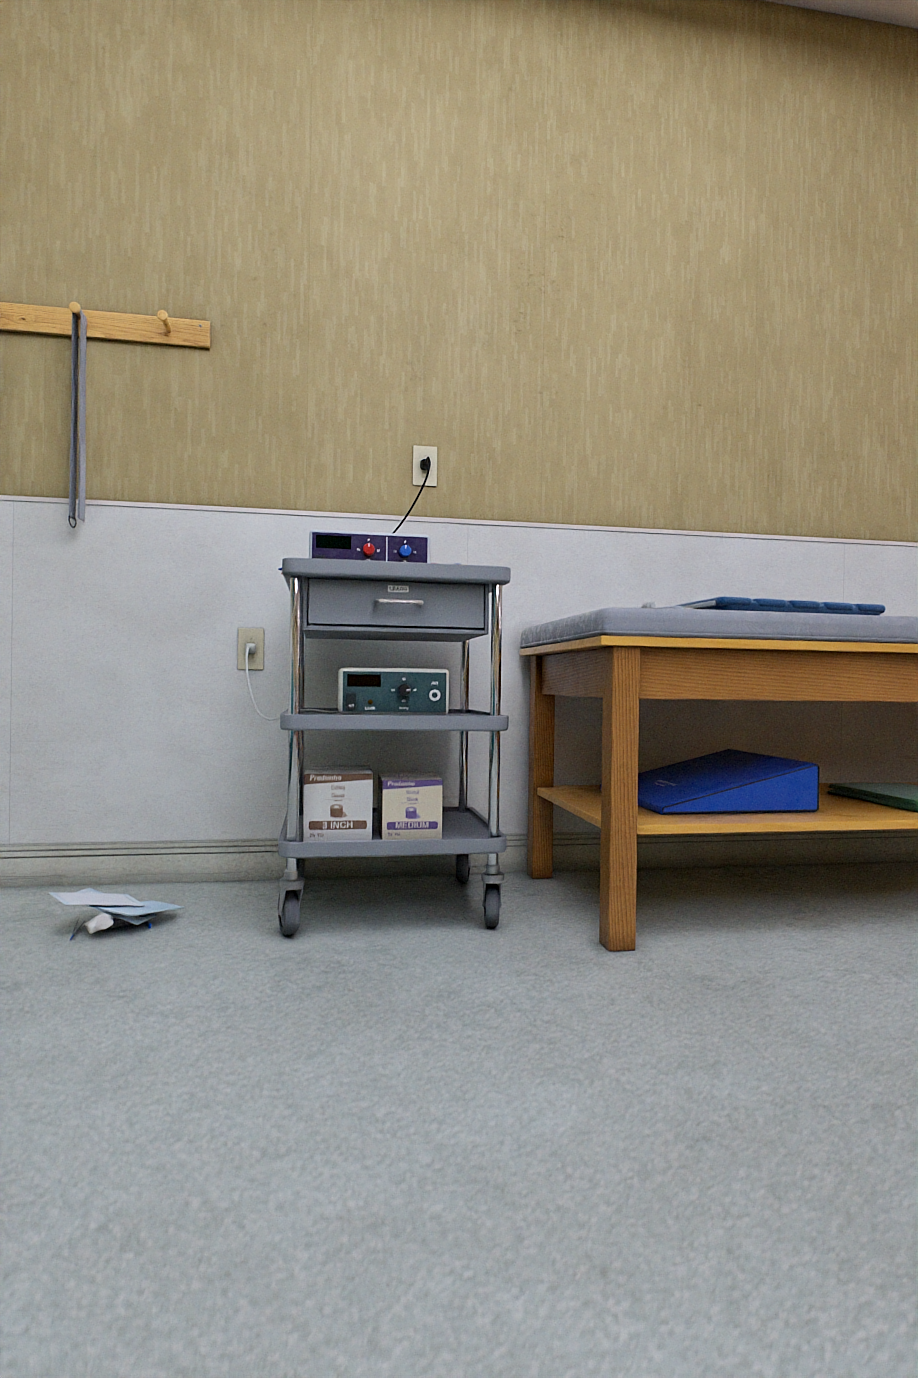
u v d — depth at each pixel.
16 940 1.625
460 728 1.691
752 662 1.678
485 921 1.737
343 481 2.203
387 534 1.923
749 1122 0.985
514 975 1.470
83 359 2.023
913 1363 0.636
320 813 1.700
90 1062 1.114
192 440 2.131
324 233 2.190
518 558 2.285
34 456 2.061
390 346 2.224
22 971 1.455
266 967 1.493
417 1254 0.749
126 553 2.095
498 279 2.278
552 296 2.307
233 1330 0.659
